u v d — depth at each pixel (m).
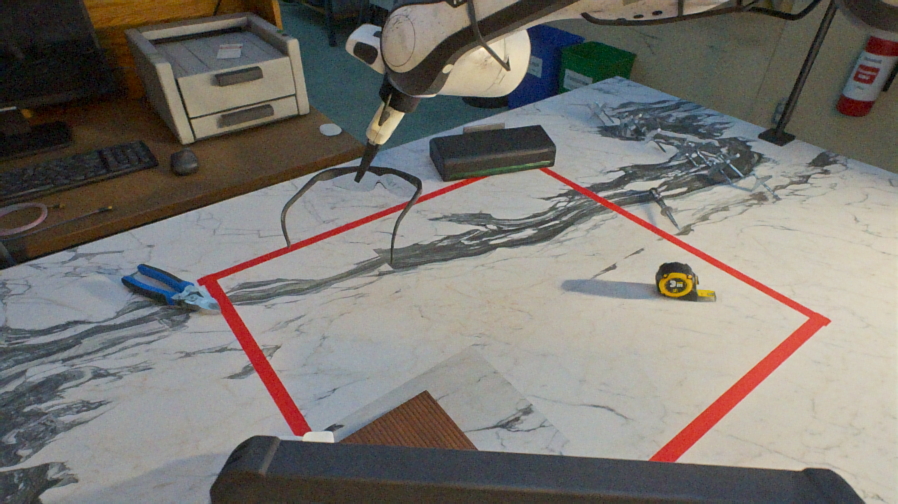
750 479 0.320
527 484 0.309
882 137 2.078
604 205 1.062
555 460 0.328
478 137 1.164
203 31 1.538
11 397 0.696
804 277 0.892
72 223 1.118
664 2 0.438
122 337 0.778
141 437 0.650
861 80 1.965
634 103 1.469
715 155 1.231
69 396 0.697
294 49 1.428
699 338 0.782
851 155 2.181
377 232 0.986
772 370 0.736
